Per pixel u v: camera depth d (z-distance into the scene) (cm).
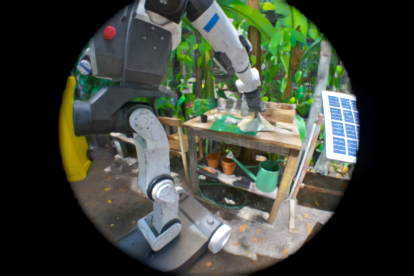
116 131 42.3
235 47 38.6
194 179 121.1
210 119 108.8
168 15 28.1
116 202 118.6
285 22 98.6
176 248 71.1
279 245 81.5
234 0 99.4
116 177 152.3
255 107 77.5
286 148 72.7
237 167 120.6
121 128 42.5
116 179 149.0
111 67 33.1
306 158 97.8
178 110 207.6
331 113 83.7
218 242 74.7
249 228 97.0
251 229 96.1
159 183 56.3
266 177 88.5
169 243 73.8
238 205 117.4
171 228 68.9
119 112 40.6
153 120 46.8
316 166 149.3
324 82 109.2
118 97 38.3
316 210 103.4
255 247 82.9
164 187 56.9
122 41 32.0
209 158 124.6
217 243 74.1
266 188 91.2
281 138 73.7
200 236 78.6
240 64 46.0
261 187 93.2
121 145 182.7
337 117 80.6
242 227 98.1
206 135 96.9
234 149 210.6
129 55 33.8
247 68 49.7
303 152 139.9
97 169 164.7
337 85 116.0
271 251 78.4
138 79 39.6
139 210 112.5
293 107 102.3
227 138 89.2
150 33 34.8
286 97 142.6
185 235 79.1
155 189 54.8
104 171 161.6
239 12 111.5
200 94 179.9
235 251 81.5
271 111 99.5
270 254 76.3
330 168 147.4
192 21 32.7
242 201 121.3
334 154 69.2
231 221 103.6
